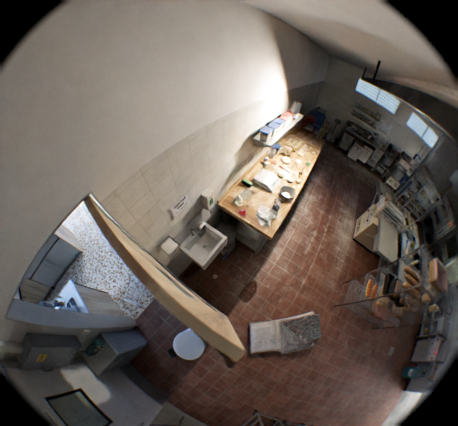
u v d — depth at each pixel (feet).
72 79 0.892
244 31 2.178
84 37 0.562
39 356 1.105
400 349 4.208
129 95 1.745
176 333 6.486
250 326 6.572
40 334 1.509
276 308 7.192
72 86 0.960
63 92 0.908
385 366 3.931
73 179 1.735
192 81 2.449
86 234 9.078
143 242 4.089
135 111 2.018
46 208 1.471
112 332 4.540
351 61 6.149
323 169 12.647
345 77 9.544
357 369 4.546
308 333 6.170
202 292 7.648
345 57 5.661
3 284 0.763
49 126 1.012
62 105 1.010
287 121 6.573
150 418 2.404
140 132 2.353
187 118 3.021
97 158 1.942
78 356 3.020
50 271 6.148
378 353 4.720
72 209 1.924
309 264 8.360
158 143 2.833
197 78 2.477
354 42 1.877
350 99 11.044
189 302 2.081
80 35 0.495
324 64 8.627
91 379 2.498
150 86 1.909
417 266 4.722
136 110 2.020
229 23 1.787
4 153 0.553
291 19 2.034
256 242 8.325
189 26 1.432
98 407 1.510
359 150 12.253
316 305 7.120
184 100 2.643
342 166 13.162
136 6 0.620
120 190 2.675
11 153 0.658
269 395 4.618
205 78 2.615
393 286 3.991
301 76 6.367
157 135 2.696
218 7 1.309
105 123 1.727
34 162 1.042
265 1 1.168
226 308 7.246
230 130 4.586
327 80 11.160
